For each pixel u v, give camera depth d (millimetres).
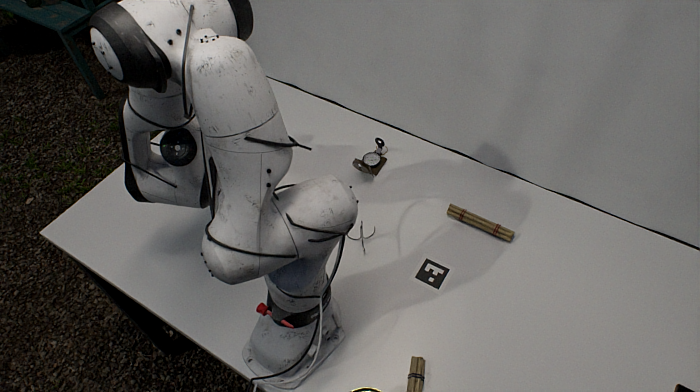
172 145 903
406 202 1226
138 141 892
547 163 1175
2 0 2592
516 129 1159
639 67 906
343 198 768
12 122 2682
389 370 973
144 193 969
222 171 682
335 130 1395
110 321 1929
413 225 1183
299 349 934
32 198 2338
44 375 1823
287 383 958
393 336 1015
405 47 1175
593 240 1134
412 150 1334
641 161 1035
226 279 730
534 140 1153
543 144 1144
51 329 1930
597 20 886
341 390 954
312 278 835
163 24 612
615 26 875
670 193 1050
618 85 950
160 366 1816
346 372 974
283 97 1493
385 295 1073
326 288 865
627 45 888
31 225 2248
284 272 845
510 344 994
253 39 1474
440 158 1311
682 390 915
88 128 2619
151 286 1114
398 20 1131
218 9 656
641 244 1122
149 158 964
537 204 1204
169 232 1203
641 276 1073
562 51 964
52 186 2395
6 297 2031
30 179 2417
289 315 906
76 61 2565
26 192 2368
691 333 992
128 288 1113
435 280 1089
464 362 976
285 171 697
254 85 629
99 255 1172
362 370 975
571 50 952
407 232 1171
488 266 1105
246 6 685
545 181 1218
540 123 1110
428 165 1298
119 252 1174
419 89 1241
